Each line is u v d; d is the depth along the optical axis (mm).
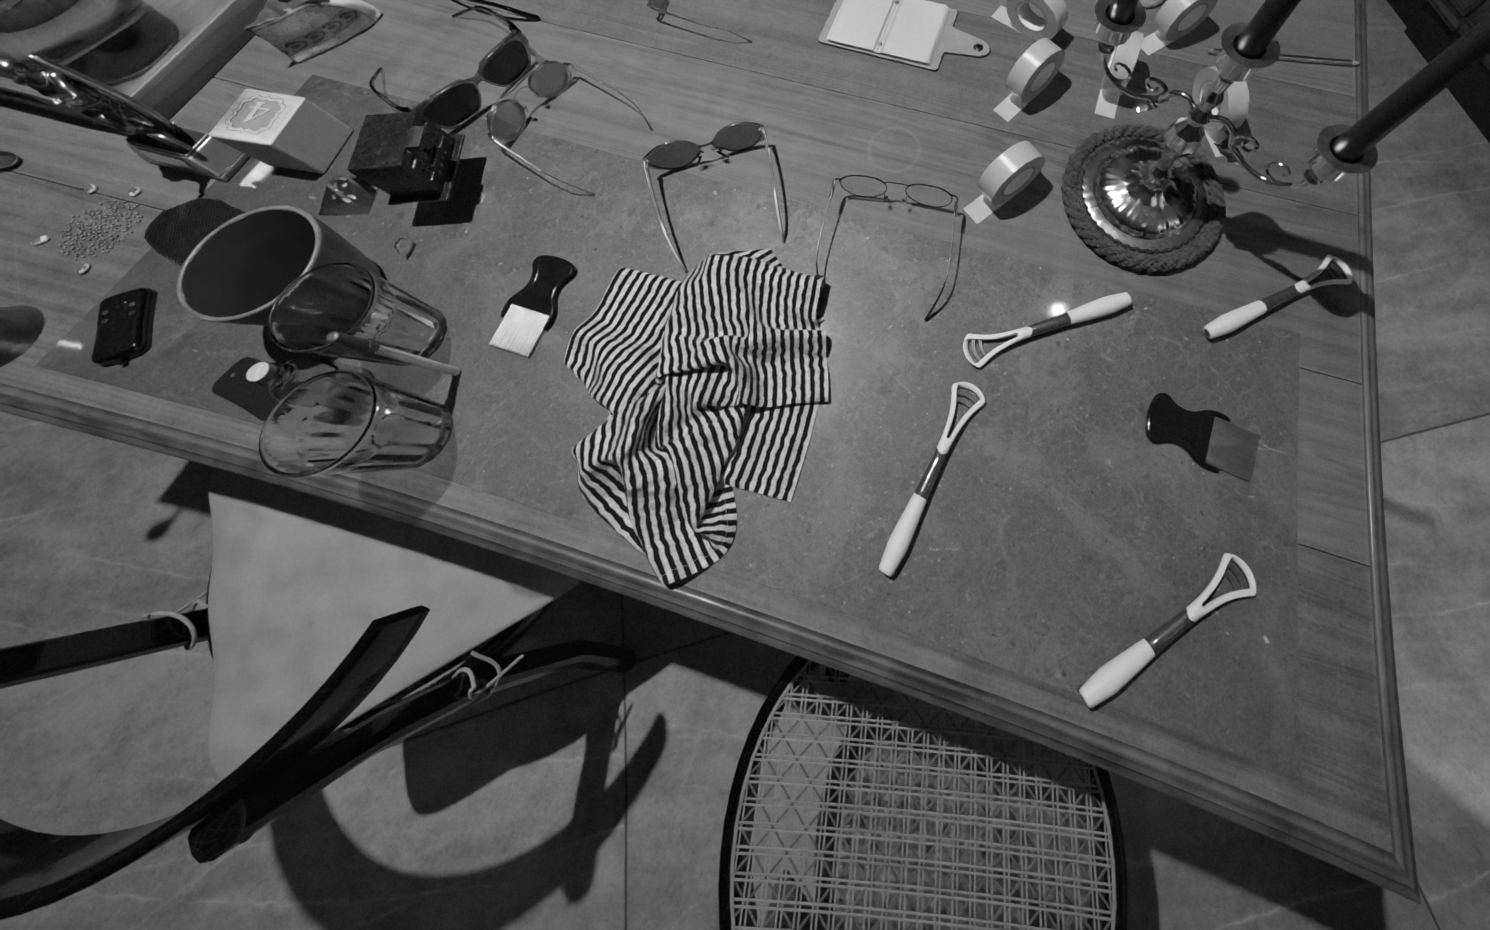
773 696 773
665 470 576
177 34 812
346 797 1097
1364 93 791
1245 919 1032
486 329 660
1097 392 633
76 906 1057
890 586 562
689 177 737
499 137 742
